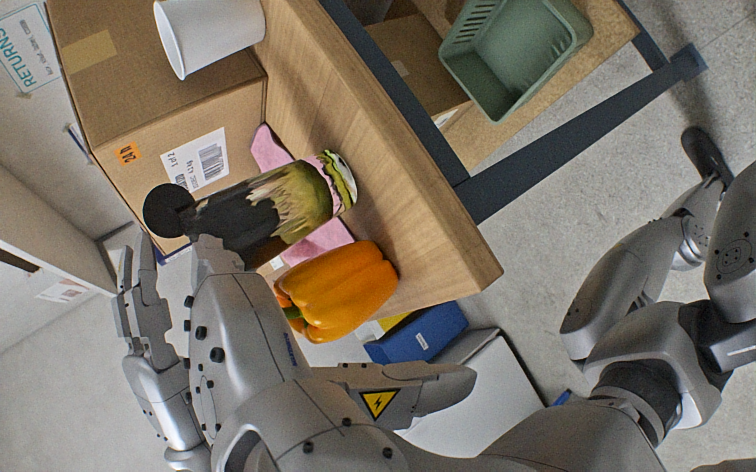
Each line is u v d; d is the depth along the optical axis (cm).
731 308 26.5
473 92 87.8
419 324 199.5
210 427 14.2
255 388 12.7
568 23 59.3
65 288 100.1
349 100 29.1
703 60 65.4
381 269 35.0
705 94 69.0
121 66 34.7
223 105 39.1
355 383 16.3
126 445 166.9
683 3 62.6
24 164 75.5
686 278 93.9
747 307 25.0
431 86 93.6
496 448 31.5
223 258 20.6
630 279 47.2
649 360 30.3
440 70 96.0
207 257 20.2
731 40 58.2
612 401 29.6
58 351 166.9
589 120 43.9
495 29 84.4
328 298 32.0
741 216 29.1
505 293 170.9
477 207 34.3
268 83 40.6
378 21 119.7
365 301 33.5
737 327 25.9
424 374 18.0
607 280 47.8
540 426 30.2
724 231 30.4
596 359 36.8
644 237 52.5
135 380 25.7
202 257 20.1
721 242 30.0
